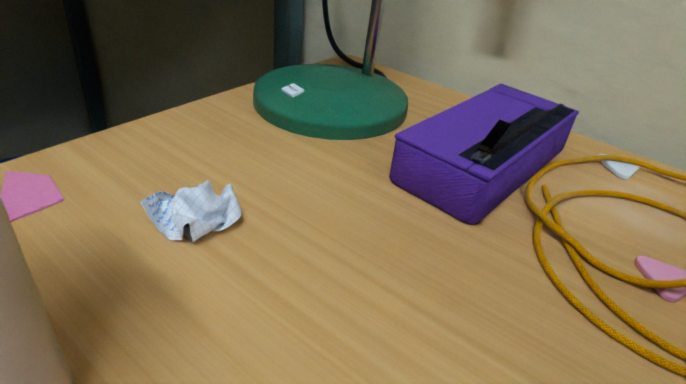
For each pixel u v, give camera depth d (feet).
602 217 1.072
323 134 1.264
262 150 1.190
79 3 3.392
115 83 3.621
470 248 0.936
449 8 1.678
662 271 0.902
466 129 1.104
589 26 1.415
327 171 1.133
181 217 0.848
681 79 1.315
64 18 3.634
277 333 0.721
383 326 0.751
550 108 1.263
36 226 0.874
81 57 3.568
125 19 3.151
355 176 1.125
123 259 0.824
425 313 0.782
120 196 0.976
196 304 0.755
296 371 0.669
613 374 0.709
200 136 1.223
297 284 0.812
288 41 2.081
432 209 1.038
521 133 1.095
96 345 0.673
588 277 0.872
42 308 0.530
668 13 1.275
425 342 0.732
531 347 0.741
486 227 1.000
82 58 3.577
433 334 0.746
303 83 1.377
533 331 0.769
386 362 0.695
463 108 1.210
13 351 0.457
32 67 3.596
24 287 0.477
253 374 0.658
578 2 1.408
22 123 3.708
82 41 3.523
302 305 0.773
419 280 0.847
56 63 3.727
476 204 0.963
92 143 1.146
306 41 2.181
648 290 0.876
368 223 0.975
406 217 1.005
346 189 1.075
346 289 0.813
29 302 0.486
